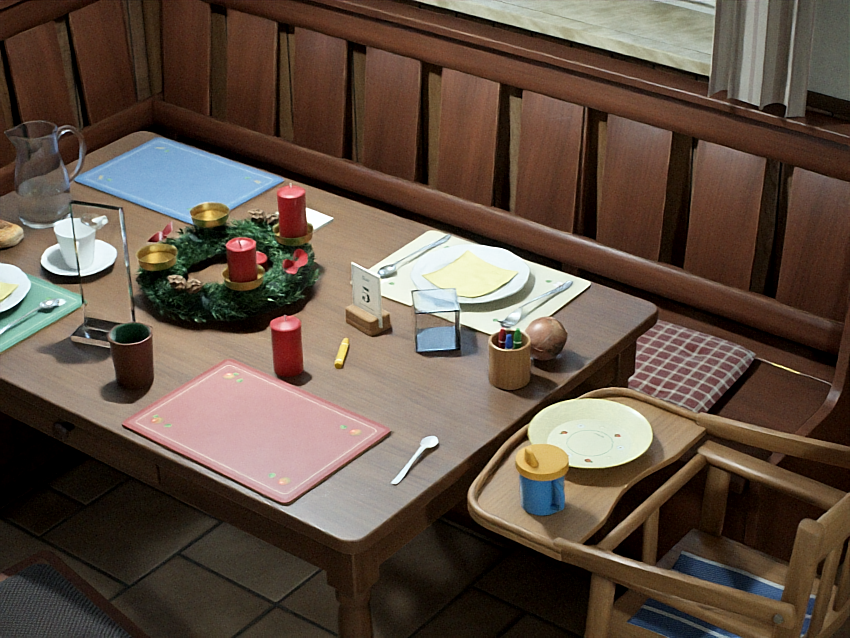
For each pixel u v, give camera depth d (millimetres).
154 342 3137
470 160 3940
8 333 3165
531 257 3992
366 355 3083
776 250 3613
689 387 3465
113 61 4388
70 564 3821
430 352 3086
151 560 3828
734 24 3333
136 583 3766
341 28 4039
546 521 2670
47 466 4096
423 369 3041
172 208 3560
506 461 2803
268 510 2730
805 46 3271
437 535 3879
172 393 2986
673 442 2836
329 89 4129
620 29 3641
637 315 3175
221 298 3150
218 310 3150
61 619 2932
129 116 4457
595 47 3679
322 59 4113
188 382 3014
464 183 3971
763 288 3673
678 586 2482
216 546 3864
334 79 4110
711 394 3455
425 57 3918
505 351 2942
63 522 3952
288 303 3183
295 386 3005
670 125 3589
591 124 3772
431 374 3027
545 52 3689
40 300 3262
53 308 3236
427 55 3913
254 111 4299
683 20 3677
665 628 2704
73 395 2998
